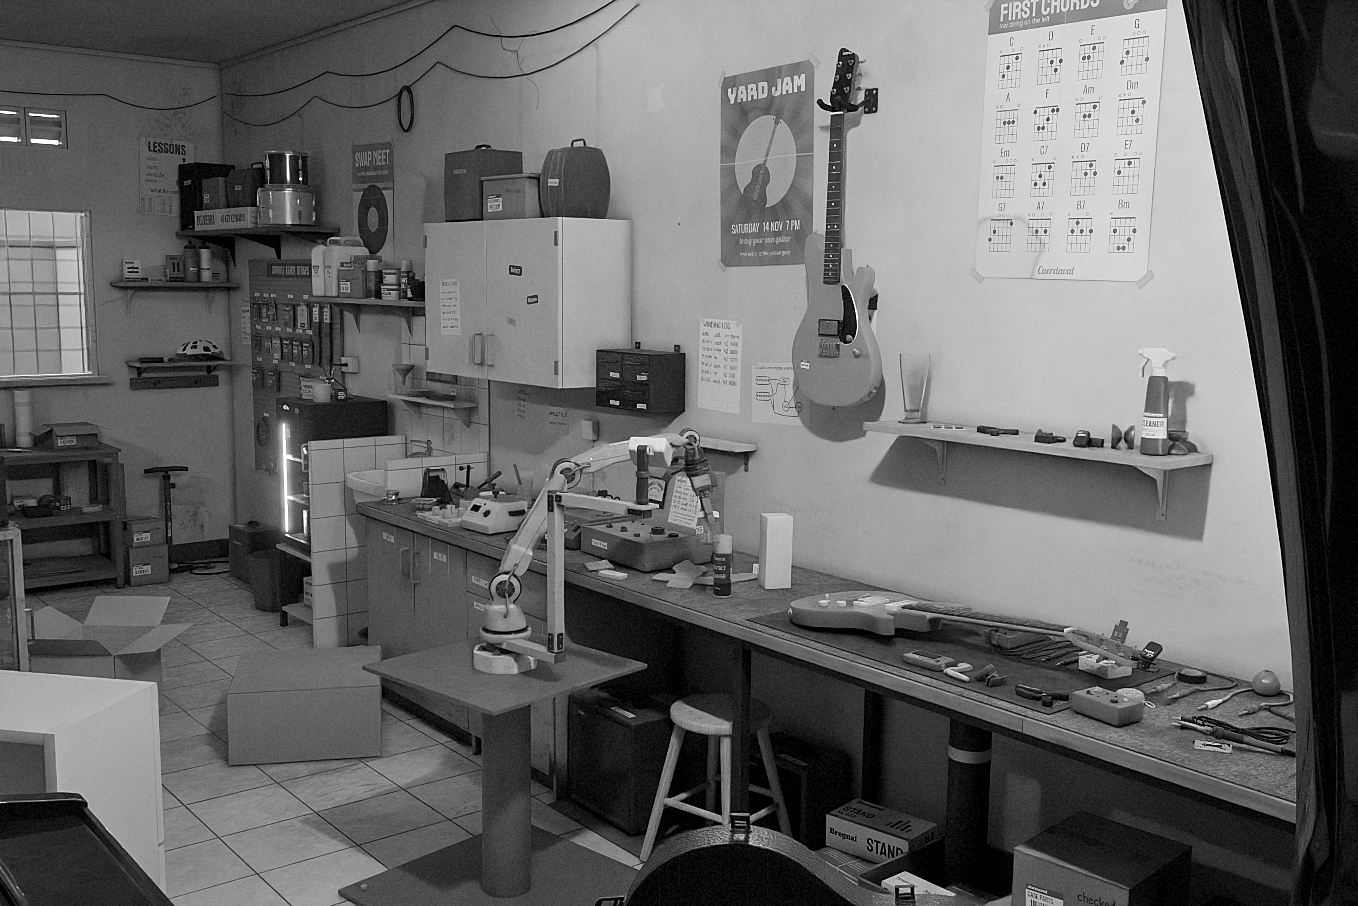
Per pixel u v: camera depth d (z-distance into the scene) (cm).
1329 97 8.2
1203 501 300.0
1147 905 277.7
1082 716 269.2
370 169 610.5
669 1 433.5
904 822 354.4
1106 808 326.5
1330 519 9.9
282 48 676.1
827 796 388.0
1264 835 294.9
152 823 296.4
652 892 169.6
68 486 700.3
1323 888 11.2
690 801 414.8
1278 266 9.2
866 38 368.1
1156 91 300.9
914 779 375.6
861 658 308.3
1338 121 8.3
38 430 686.7
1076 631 287.7
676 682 459.2
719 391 428.9
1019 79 329.6
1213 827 304.4
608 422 478.9
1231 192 9.2
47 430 680.6
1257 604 291.9
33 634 413.3
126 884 194.2
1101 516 321.1
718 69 417.3
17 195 688.8
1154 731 260.8
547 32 489.2
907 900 169.7
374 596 511.9
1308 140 8.5
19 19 621.8
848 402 365.4
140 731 290.4
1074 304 322.4
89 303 720.0
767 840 168.5
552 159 454.0
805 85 387.8
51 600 673.6
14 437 701.1
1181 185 298.2
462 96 541.2
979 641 322.9
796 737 413.1
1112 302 314.2
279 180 638.9
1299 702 11.0
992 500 346.4
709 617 345.7
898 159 362.4
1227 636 298.0
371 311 621.6
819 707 403.9
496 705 318.7
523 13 501.3
